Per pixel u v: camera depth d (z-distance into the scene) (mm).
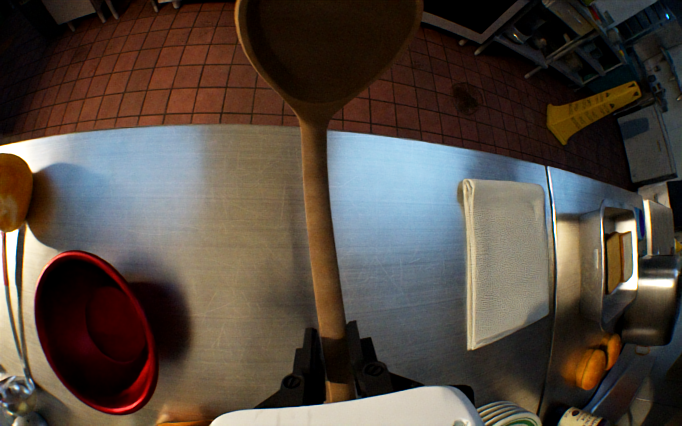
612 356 370
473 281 300
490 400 298
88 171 197
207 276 227
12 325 120
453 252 305
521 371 321
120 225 205
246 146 253
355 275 268
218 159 243
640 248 566
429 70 1488
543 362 339
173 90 1044
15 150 152
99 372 159
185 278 220
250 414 73
